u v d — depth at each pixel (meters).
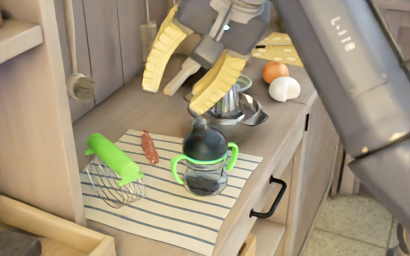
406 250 1.315
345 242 2.006
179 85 1.084
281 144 0.977
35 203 0.740
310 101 1.146
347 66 0.443
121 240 0.748
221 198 0.831
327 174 2.033
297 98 1.141
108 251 0.682
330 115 0.474
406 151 0.428
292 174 1.394
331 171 2.114
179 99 1.135
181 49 1.234
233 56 0.578
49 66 0.601
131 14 1.154
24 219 0.735
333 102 0.459
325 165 1.915
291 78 1.136
